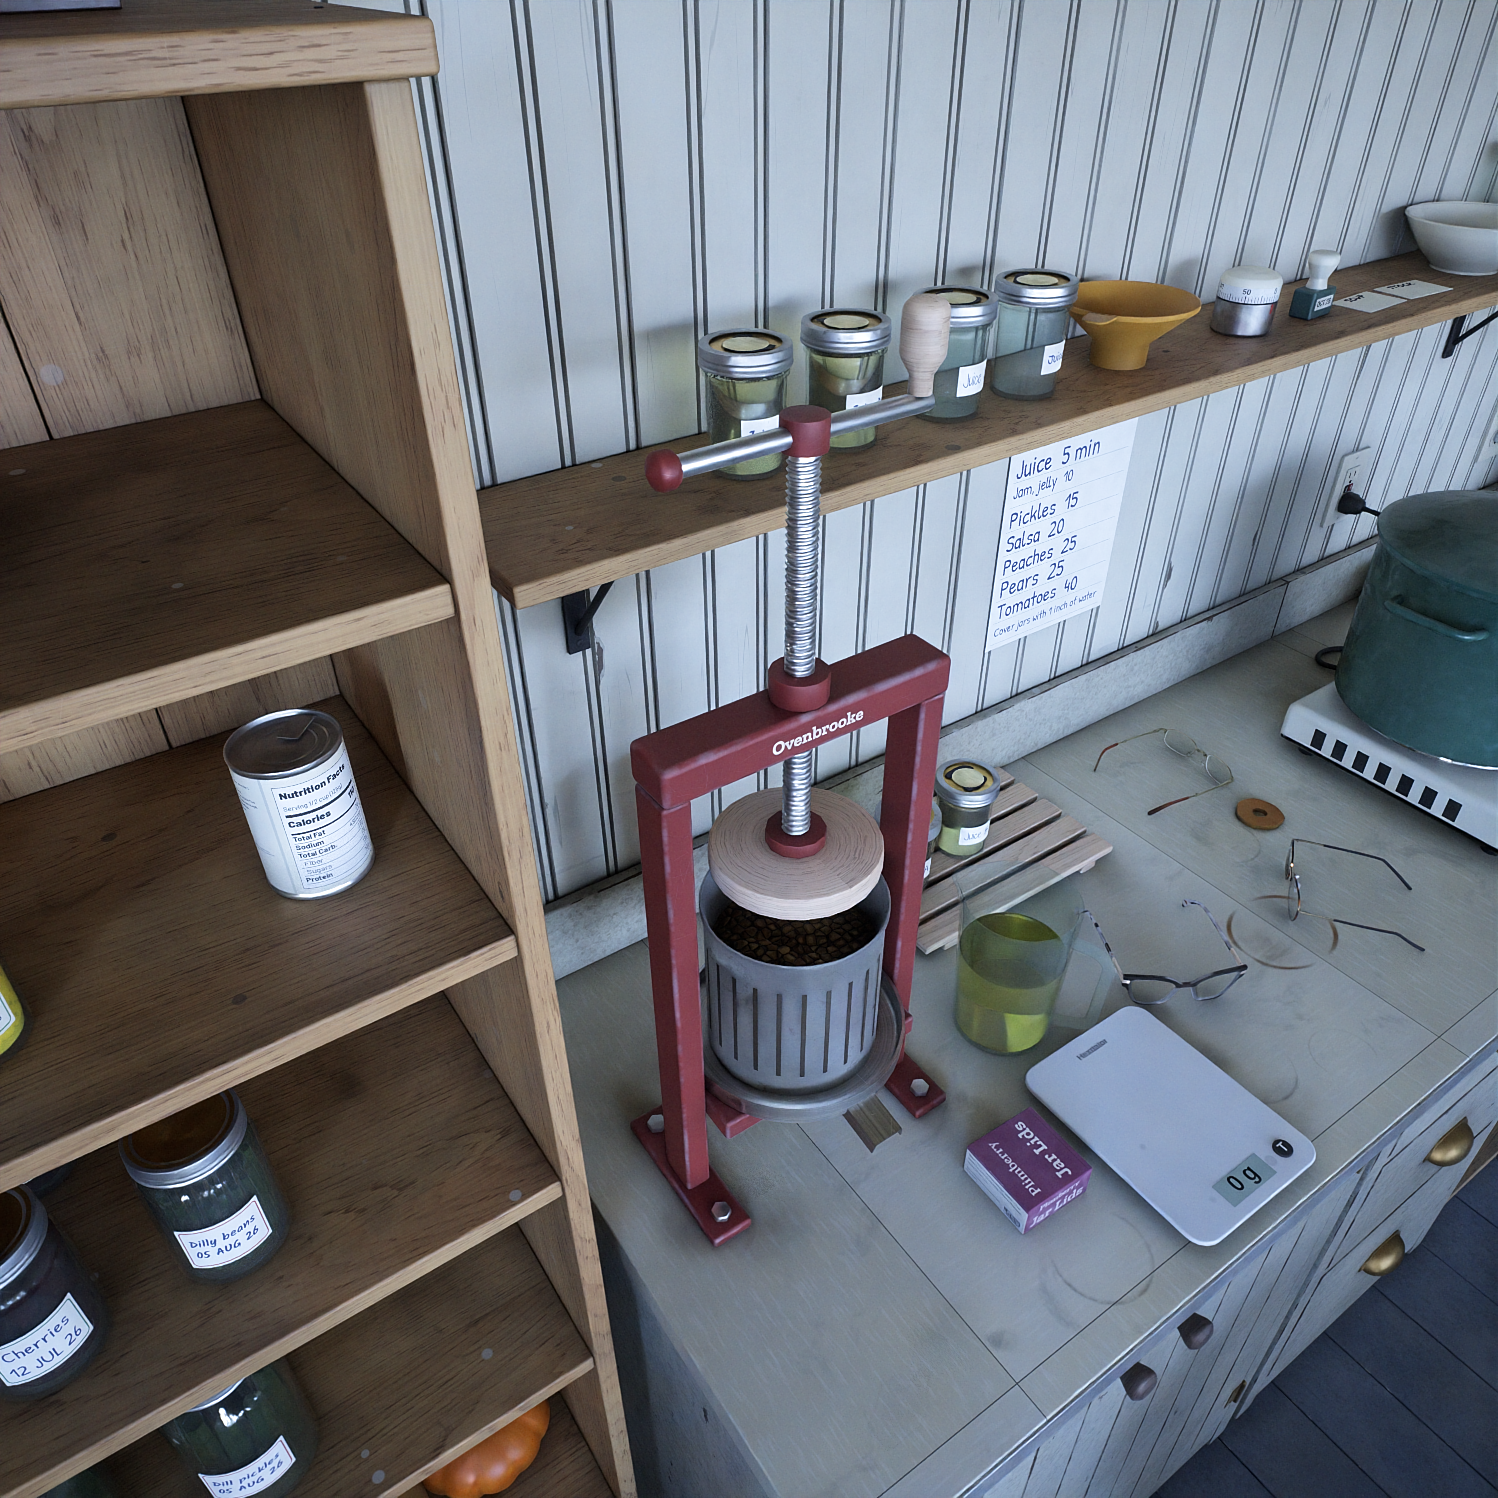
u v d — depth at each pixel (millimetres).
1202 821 1434
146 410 732
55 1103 596
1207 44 1125
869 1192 1023
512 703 1038
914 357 700
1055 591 1427
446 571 550
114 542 589
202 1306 773
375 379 538
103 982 664
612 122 831
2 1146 576
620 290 900
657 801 754
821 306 1020
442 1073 927
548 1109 795
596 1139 1071
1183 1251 975
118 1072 612
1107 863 1373
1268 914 1300
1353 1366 1766
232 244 687
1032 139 1058
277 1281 787
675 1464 1235
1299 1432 1690
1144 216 1193
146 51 372
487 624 567
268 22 396
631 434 970
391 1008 663
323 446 672
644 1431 1327
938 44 953
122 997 655
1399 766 1416
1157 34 1082
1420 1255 1910
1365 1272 1660
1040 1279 956
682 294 931
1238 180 1248
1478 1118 1593
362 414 578
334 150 474
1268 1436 1686
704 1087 947
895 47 932
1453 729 1356
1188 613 1645
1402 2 1257
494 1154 865
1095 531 1413
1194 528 1543
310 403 662
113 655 498
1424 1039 1154
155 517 614
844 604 1224
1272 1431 1692
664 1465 1294
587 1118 1090
